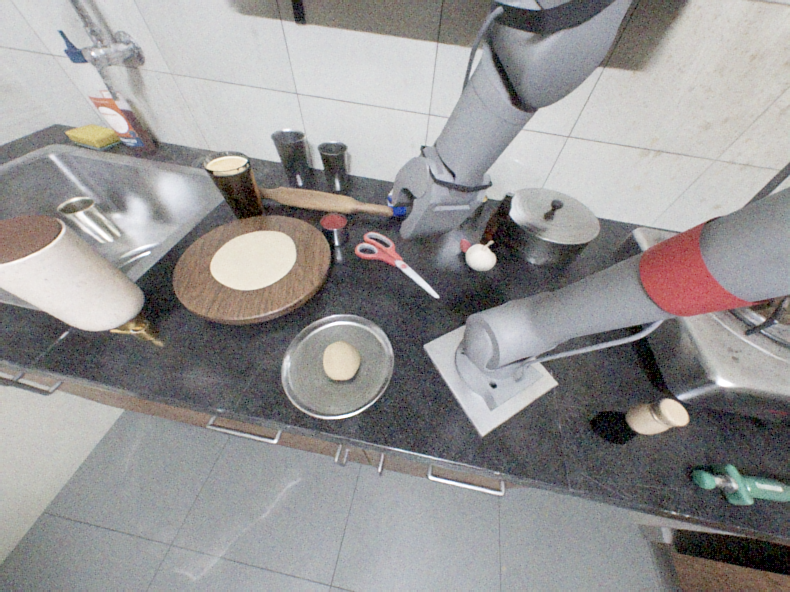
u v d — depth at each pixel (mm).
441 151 270
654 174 571
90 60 509
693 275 131
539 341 259
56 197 681
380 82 532
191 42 538
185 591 800
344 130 617
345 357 364
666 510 310
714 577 738
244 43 523
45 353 363
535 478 319
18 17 560
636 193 608
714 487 315
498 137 235
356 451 637
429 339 421
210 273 422
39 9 542
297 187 644
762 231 110
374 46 491
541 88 192
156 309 416
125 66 596
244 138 678
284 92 578
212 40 529
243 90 590
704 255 128
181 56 561
